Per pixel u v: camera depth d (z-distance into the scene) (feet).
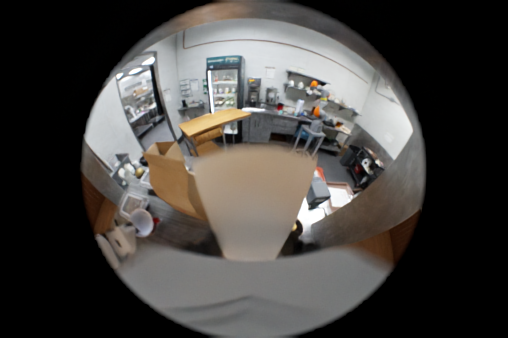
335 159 8.574
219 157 0.305
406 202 0.198
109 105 1.332
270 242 0.229
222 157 0.303
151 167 0.858
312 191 2.190
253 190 0.267
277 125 7.042
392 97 2.312
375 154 5.304
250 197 0.264
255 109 6.449
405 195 0.218
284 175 0.262
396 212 0.267
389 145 3.805
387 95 2.733
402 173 0.266
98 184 0.586
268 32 3.298
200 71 5.489
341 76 4.703
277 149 0.281
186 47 3.666
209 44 3.888
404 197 0.224
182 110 7.655
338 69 4.354
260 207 0.254
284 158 0.272
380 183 0.469
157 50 2.194
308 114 7.638
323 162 8.028
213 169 0.300
